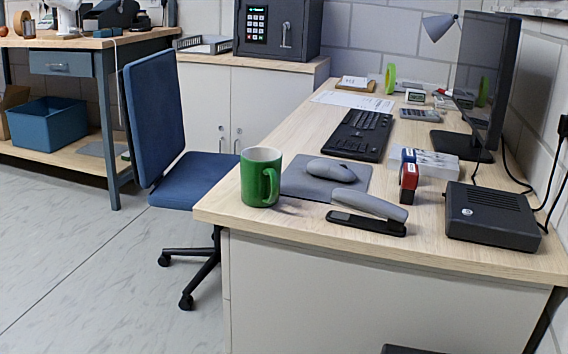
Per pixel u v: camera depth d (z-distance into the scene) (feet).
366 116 4.405
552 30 2.981
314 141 3.779
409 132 4.215
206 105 7.029
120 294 5.195
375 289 2.478
